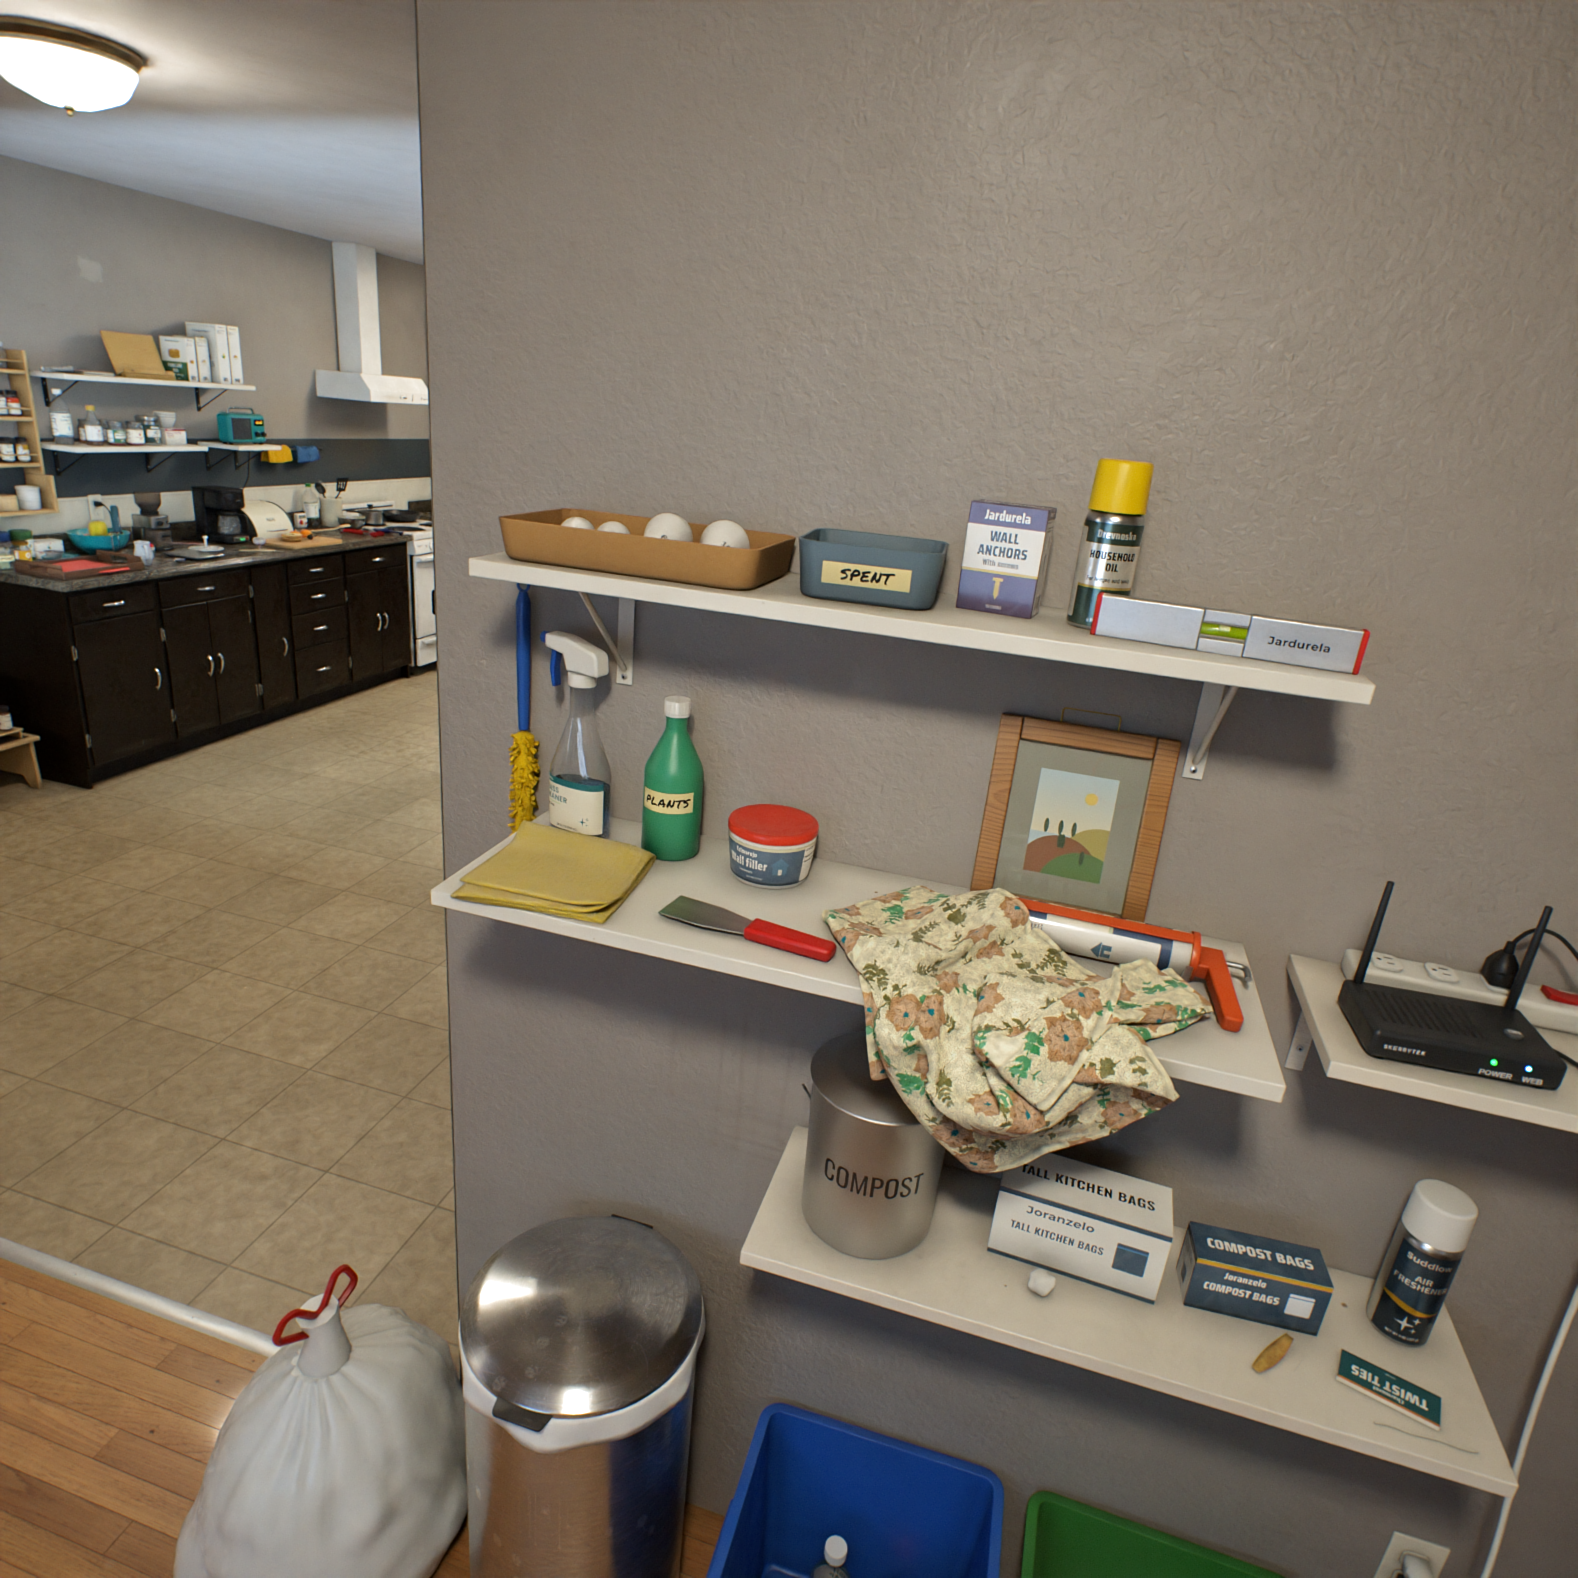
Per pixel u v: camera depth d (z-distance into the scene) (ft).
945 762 3.994
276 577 17.065
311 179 13.353
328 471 20.583
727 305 3.684
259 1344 6.524
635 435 3.934
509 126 3.712
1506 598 3.283
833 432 3.719
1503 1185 3.894
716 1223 5.095
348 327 20.010
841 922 3.630
